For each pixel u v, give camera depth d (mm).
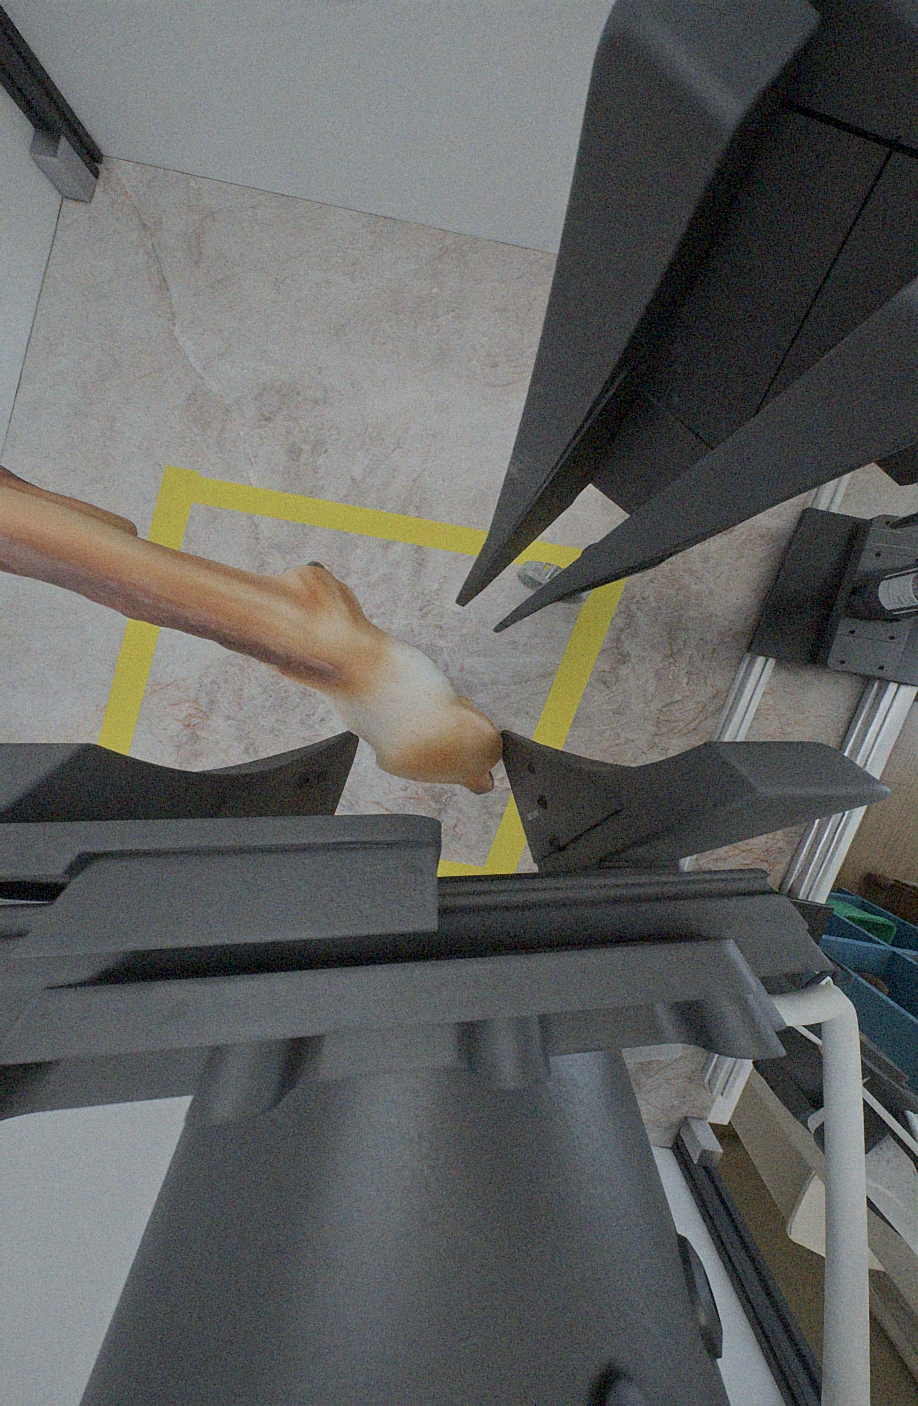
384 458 334
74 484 335
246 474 335
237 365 328
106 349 326
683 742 356
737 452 58
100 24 244
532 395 70
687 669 351
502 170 276
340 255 321
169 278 322
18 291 309
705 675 351
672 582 344
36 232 308
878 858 1239
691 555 343
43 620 344
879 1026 691
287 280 322
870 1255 672
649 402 80
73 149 296
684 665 351
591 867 76
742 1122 875
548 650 349
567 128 250
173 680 349
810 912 343
